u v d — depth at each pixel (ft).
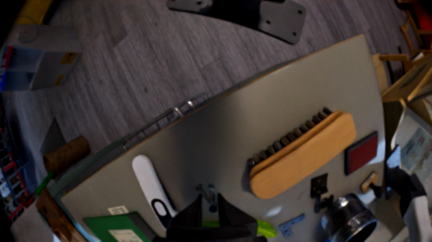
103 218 1.024
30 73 1.701
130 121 3.399
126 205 0.976
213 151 0.819
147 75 3.095
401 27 1.996
